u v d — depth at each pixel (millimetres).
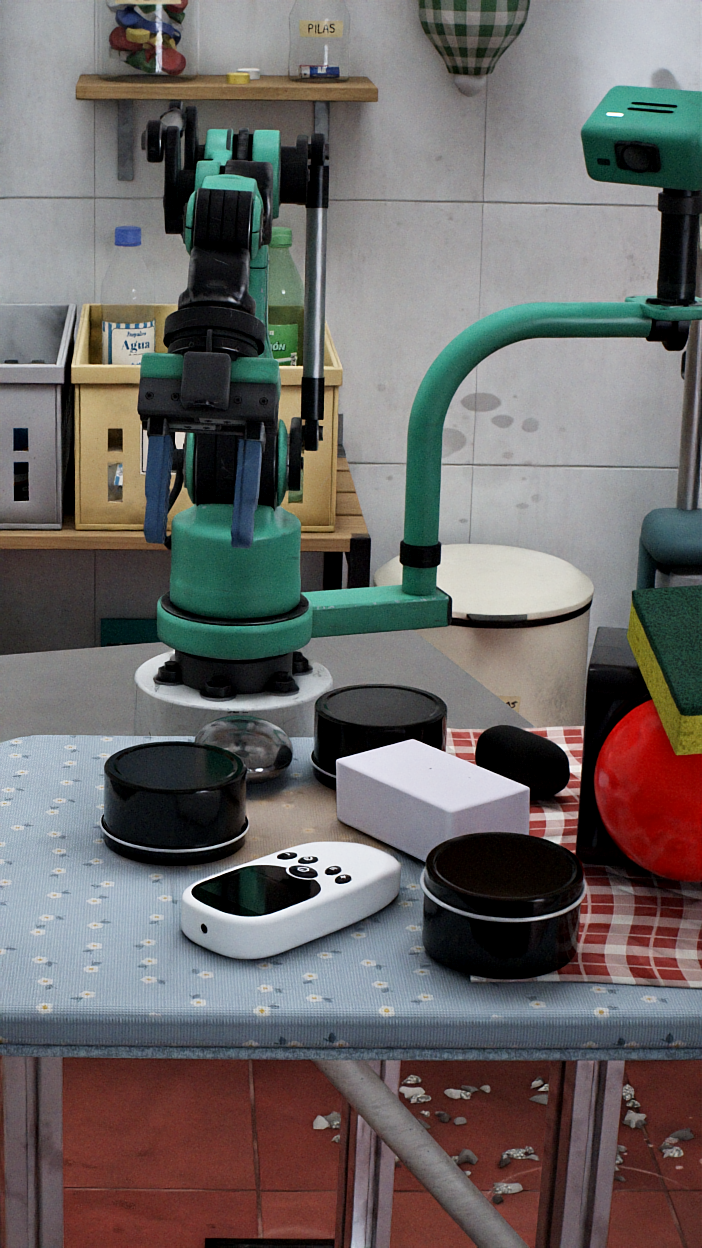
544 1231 1750
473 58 3034
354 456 3325
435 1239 2530
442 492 3337
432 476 1776
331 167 3199
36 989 1153
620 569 3363
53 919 1229
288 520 1723
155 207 3225
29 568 3394
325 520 2892
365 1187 2164
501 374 3280
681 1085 2841
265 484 1683
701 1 3106
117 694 1866
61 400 2870
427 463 1771
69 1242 2532
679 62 3134
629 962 1172
